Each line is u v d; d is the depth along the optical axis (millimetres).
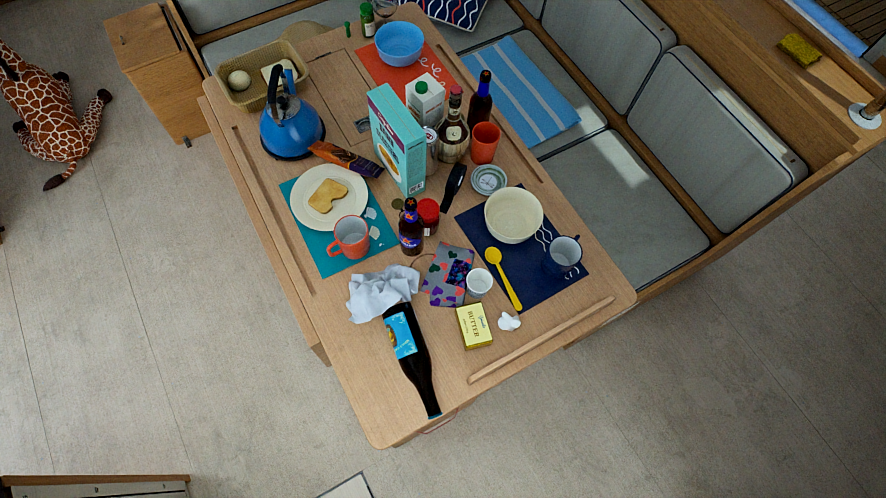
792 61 1326
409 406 1097
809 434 1808
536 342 1119
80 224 2102
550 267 1175
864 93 1286
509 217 1284
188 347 1897
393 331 1090
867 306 2018
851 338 1961
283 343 1912
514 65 1915
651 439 1793
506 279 1209
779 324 1980
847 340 1957
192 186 2188
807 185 1302
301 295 1197
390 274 1204
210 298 1979
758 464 1763
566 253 1226
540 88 1863
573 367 1895
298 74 1441
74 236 2078
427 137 1217
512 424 1807
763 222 1578
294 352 1898
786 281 2057
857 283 2059
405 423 1082
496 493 1712
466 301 1199
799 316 1995
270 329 1933
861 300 2028
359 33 1552
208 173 2217
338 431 1785
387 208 1299
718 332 1962
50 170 2209
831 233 2154
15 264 2021
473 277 1205
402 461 1748
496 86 1873
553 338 1166
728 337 1954
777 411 1840
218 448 1752
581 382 1873
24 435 1754
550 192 1328
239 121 1405
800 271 2077
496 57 1929
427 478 1727
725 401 1852
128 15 1956
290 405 1818
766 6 1412
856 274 2076
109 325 1925
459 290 1186
